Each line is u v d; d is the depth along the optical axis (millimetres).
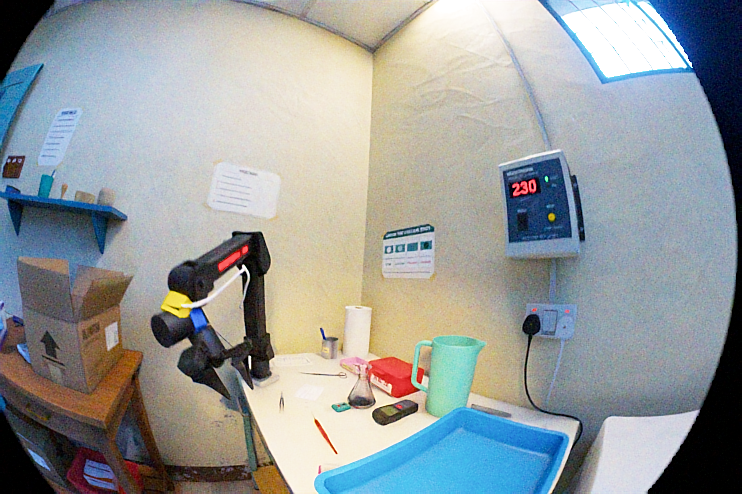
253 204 935
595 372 310
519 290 560
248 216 923
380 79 1285
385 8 1000
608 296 332
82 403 197
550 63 430
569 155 440
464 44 735
